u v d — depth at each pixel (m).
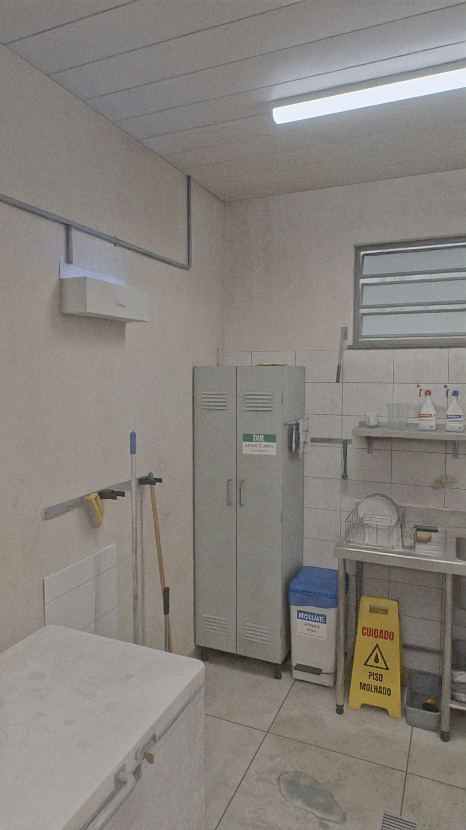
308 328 3.257
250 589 3.021
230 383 2.982
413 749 2.468
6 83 1.788
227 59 1.857
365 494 3.179
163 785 1.428
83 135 2.154
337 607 2.905
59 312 2.055
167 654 1.697
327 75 1.959
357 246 3.159
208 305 3.260
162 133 2.435
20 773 1.195
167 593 2.310
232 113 2.247
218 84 2.020
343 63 1.882
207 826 2.051
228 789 2.232
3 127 1.782
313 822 2.068
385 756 2.423
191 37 1.736
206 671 3.111
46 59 1.857
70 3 1.575
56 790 1.146
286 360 3.320
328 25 1.675
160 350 2.754
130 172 2.463
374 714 2.720
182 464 3.010
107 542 2.381
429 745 2.494
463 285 2.972
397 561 2.522
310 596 2.920
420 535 2.740
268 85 2.027
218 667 3.152
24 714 1.400
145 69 1.919
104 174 2.286
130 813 1.283
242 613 3.052
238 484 3.006
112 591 2.413
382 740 2.528
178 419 2.952
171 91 2.070
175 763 1.487
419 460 3.042
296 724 2.643
